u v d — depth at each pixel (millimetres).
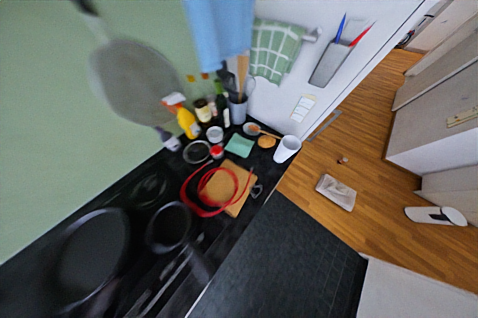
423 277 689
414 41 3068
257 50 368
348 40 268
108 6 258
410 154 1312
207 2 165
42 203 371
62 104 289
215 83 420
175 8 340
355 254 1066
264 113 622
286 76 418
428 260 1038
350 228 1166
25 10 201
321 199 1306
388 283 791
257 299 934
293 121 533
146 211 455
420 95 1714
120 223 412
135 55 326
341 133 1777
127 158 497
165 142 505
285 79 428
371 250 1078
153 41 346
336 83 339
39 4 206
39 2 205
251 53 391
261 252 1081
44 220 402
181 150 595
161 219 416
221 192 484
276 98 509
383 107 2064
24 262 383
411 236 1127
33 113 266
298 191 1352
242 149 580
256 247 1100
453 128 1060
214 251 392
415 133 1367
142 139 498
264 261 1049
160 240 376
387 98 2190
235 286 972
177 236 410
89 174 424
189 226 369
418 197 1305
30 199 345
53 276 345
